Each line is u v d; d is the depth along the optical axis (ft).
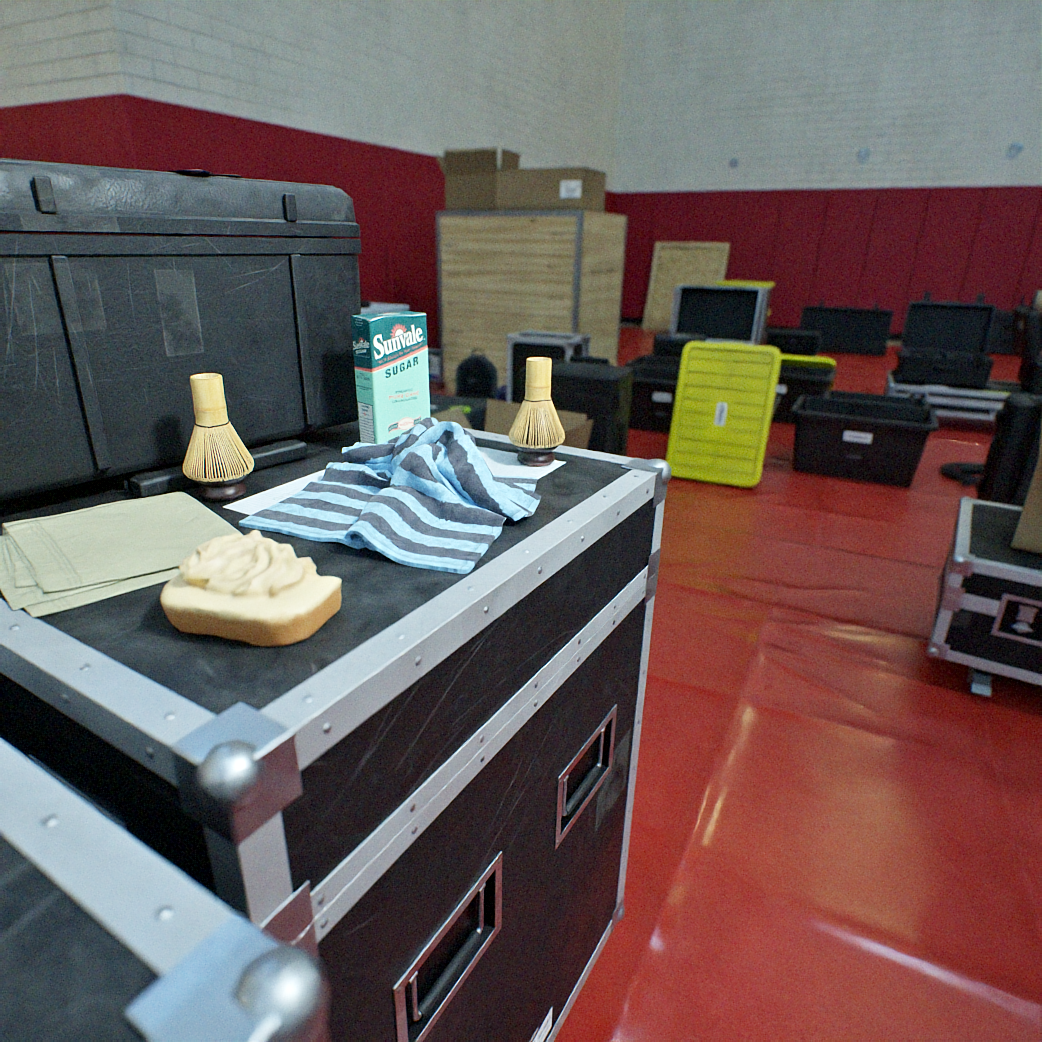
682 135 32.490
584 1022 3.778
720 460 12.138
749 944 4.213
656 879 4.635
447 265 17.947
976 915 4.418
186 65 13.444
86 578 1.806
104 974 0.830
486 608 1.811
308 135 16.234
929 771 5.627
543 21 25.411
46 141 13.557
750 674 6.862
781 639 7.480
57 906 0.913
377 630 1.631
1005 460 10.300
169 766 1.274
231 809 1.195
